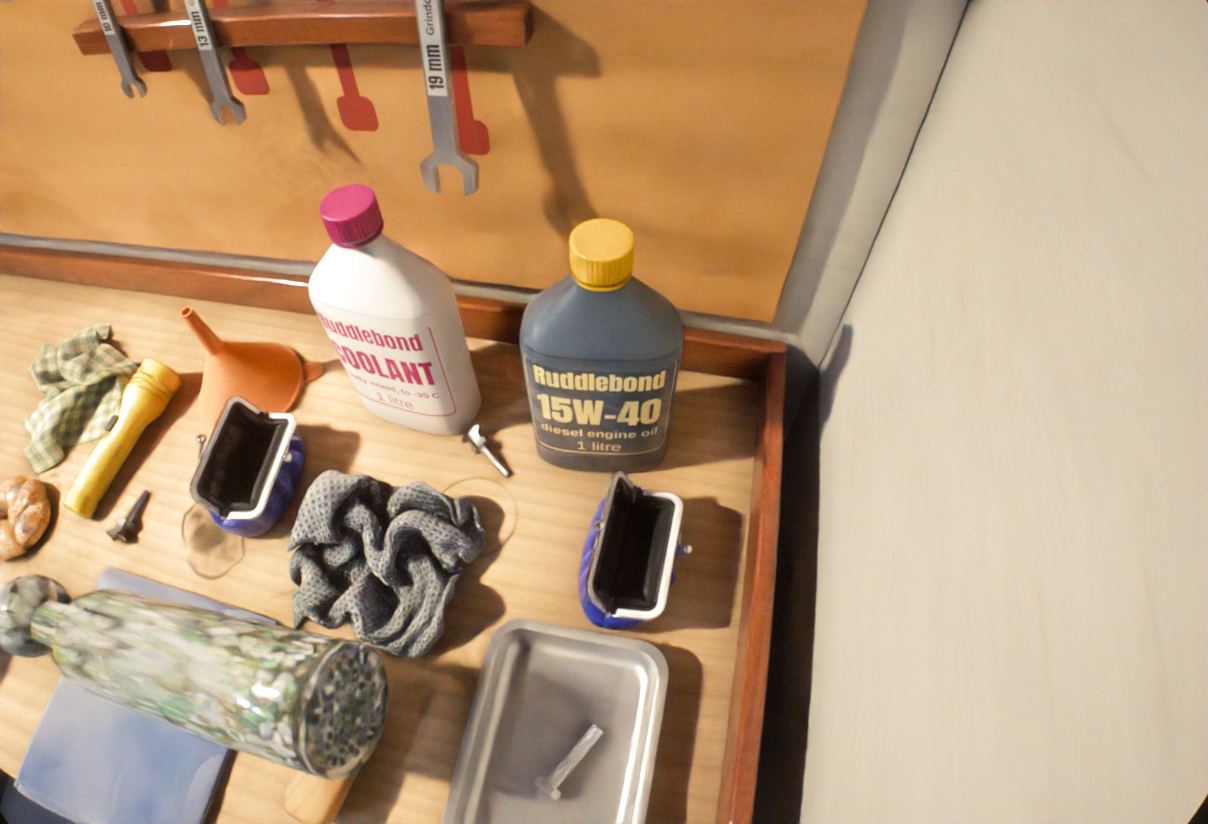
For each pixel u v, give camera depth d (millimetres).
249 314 675
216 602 486
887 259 438
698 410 601
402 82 420
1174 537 139
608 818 407
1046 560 197
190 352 645
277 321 668
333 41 375
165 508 541
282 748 312
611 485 472
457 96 423
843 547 439
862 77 369
